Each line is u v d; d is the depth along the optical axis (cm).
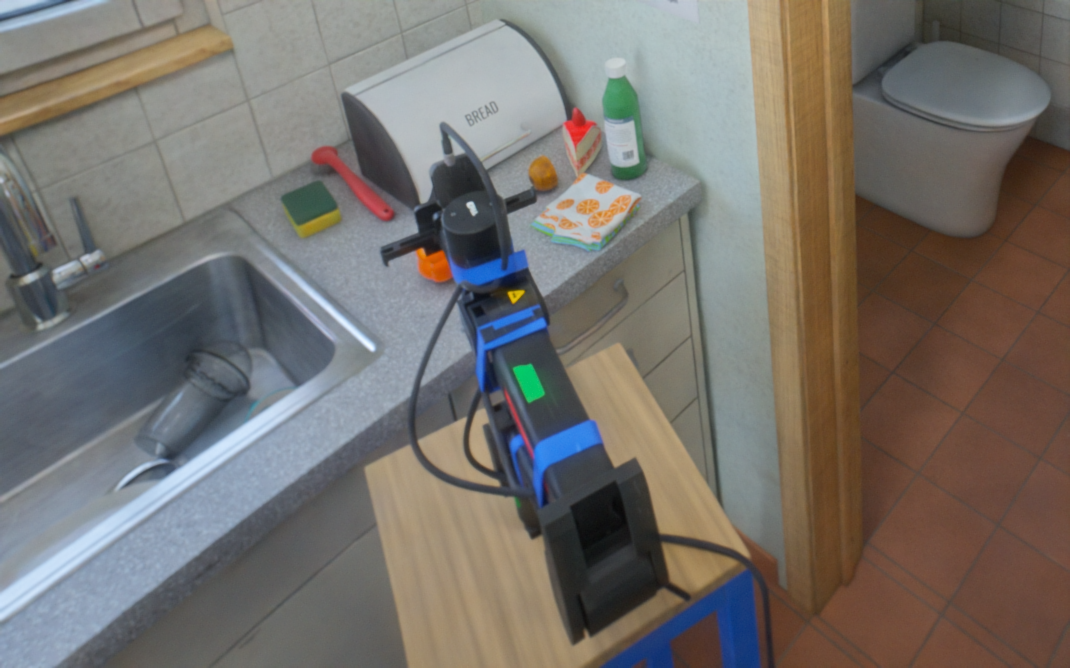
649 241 159.7
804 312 157.9
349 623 129.4
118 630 103.1
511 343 90.2
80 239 146.7
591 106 178.4
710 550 100.3
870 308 260.2
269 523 112.1
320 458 115.5
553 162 167.2
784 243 152.5
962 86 268.7
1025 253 276.7
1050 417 226.7
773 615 188.9
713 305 174.6
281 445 117.6
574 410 83.8
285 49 163.5
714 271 170.6
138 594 104.0
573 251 146.2
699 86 154.9
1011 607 188.2
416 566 100.5
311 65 167.7
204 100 155.2
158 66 147.0
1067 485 210.8
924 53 286.5
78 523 130.7
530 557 100.6
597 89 175.1
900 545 200.4
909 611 188.3
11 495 137.7
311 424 120.0
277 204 160.5
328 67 170.3
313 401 123.0
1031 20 311.8
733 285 168.2
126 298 142.2
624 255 149.5
